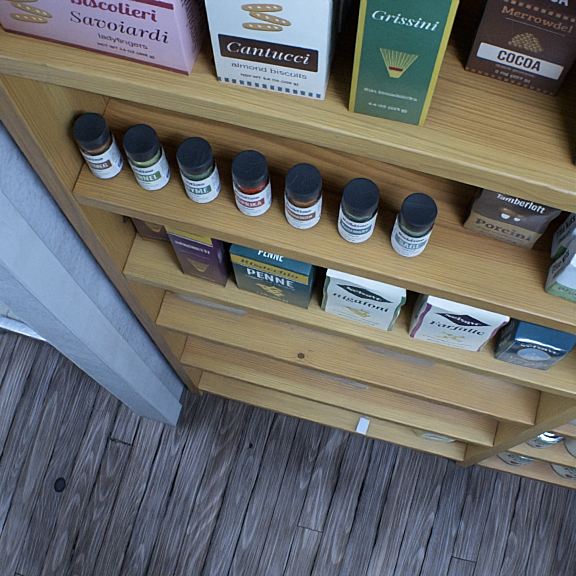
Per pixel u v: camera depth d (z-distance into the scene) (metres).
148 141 0.972
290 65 0.678
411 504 2.473
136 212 1.072
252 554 2.432
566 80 0.731
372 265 1.036
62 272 1.260
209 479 2.501
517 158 0.706
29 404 2.573
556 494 2.475
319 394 2.055
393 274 1.032
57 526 2.456
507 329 1.286
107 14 0.670
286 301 1.361
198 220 1.056
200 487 2.494
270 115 0.721
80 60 0.740
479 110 0.720
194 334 1.713
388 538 2.443
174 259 1.401
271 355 1.698
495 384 1.675
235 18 0.628
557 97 0.725
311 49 0.649
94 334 1.503
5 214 1.007
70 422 2.555
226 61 0.693
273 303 1.377
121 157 1.062
